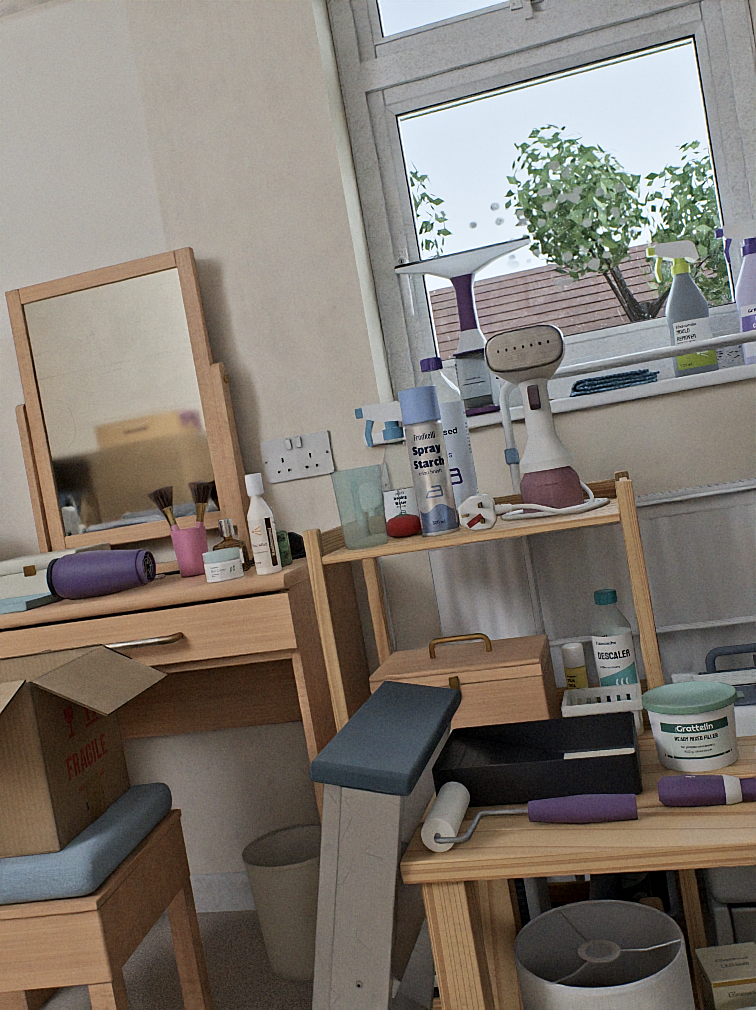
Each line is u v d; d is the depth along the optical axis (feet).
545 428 4.606
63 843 4.016
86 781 4.290
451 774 3.343
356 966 3.010
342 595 5.879
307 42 6.024
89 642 5.239
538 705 4.454
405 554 6.126
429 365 4.873
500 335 4.430
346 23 6.381
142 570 5.303
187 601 5.043
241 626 5.007
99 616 6.400
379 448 6.114
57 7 6.428
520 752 3.686
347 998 3.026
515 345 4.416
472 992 2.983
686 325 5.707
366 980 3.005
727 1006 3.349
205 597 5.008
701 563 5.414
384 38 6.413
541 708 4.452
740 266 5.949
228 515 6.147
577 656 4.864
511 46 6.129
